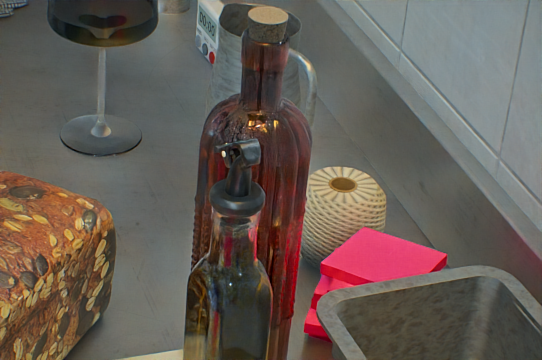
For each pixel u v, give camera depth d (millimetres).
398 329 1029
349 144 1386
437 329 1043
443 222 1215
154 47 1533
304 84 1487
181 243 1216
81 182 1287
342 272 1094
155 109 1415
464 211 1175
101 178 1295
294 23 1326
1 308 942
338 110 1415
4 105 1397
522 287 1026
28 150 1327
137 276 1169
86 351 1080
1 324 939
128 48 1526
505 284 1027
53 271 999
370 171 1345
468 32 1170
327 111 1440
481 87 1160
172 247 1209
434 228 1234
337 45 1397
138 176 1303
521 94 1098
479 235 1154
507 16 1104
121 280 1162
